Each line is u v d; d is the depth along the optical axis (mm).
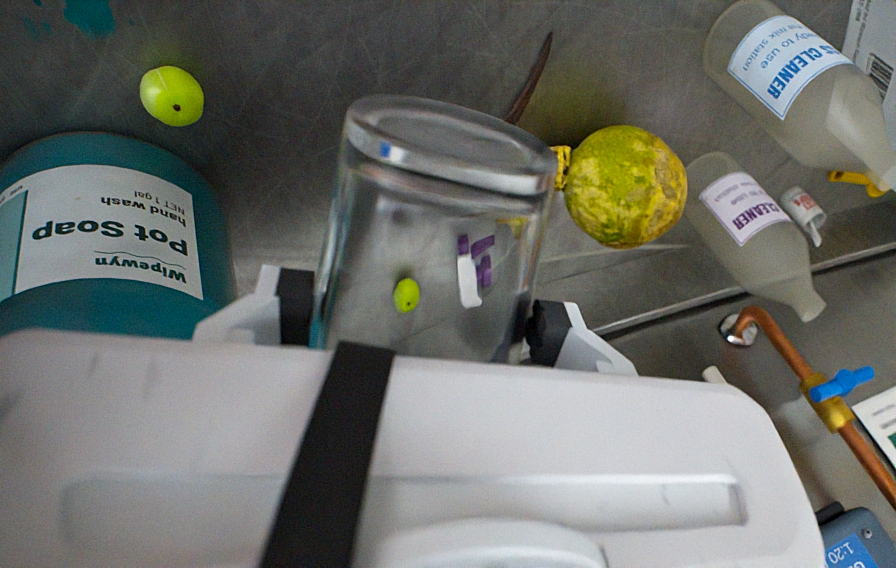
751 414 170
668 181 479
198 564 78
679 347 684
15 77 281
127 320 302
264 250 462
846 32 545
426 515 110
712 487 146
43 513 79
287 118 382
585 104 492
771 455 159
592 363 182
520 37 413
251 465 100
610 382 156
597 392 151
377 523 104
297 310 150
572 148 529
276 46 340
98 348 103
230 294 353
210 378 109
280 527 84
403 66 391
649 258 724
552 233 614
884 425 658
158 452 94
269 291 145
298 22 334
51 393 92
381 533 103
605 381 156
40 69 284
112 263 272
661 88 513
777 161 680
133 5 284
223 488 97
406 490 112
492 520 95
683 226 708
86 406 94
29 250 261
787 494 150
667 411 156
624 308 673
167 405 101
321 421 106
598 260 689
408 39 377
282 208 439
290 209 443
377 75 388
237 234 437
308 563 81
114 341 106
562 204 585
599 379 156
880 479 556
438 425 123
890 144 575
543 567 100
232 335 128
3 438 83
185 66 323
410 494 112
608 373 171
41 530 77
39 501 80
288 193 431
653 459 141
